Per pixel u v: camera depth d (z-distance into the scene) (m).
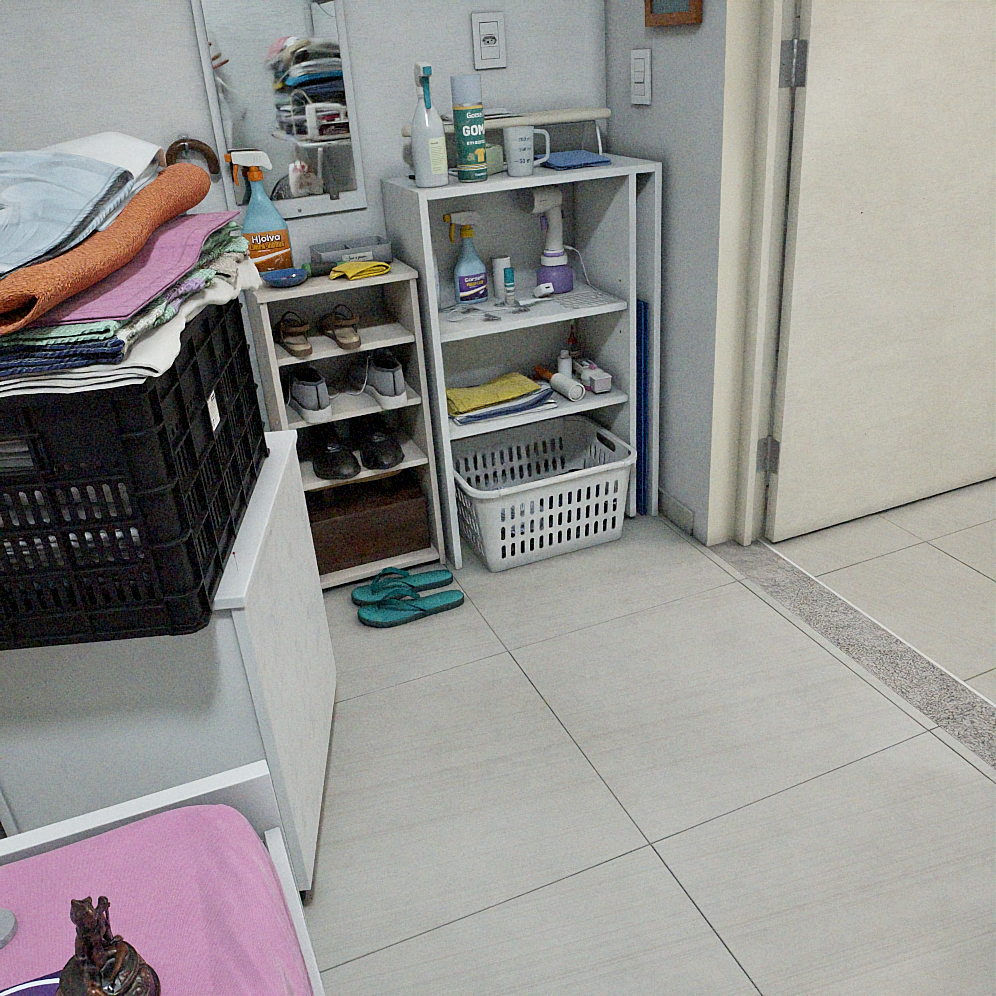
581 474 2.224
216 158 1.974
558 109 2.254
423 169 1.937
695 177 2.017
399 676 1.943
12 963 0.791
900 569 2.181
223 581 1.168
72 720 1.211
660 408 2.398
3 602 1.032
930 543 2.278
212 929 0.810
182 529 1.037
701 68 1.905
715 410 2.172
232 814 0.935
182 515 1.033
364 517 2.251
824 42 1.811
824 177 1.939
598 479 2.271
